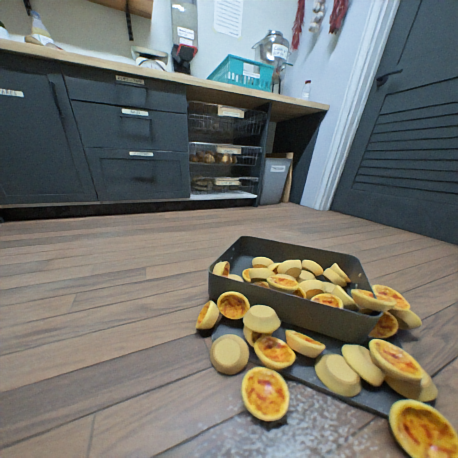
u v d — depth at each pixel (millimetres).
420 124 1004
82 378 324
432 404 309
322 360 348
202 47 1386
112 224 1050
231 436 263
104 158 1022
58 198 1024
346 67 1216
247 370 347
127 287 553
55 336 396
